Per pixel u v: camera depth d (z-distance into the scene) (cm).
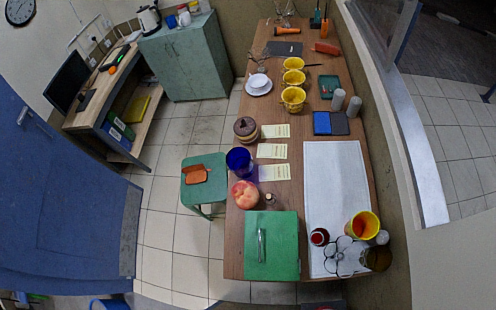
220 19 139.2
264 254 48.0
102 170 88.5
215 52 142.6
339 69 97.7
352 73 93.0
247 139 70.2
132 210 113.4
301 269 53.1
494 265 16.7
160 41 115.6
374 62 70.2
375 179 68.6
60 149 54.9
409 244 42.7
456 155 158.9
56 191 48.8
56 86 56.8
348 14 93.2
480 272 19.0
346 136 77.6
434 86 206.0
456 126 176.9
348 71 97.3
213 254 114.8
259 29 117.1
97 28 95.0
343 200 64.7
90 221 69.9
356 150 74.5
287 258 47.8
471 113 188.5
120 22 115.2
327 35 114.6
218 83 161.6
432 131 171.9
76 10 65.8
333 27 120.7
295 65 93.5
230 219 60.2
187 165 100.3
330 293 105.0
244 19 142.4
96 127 82.4
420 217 42.4
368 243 55.8
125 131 120.8
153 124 166.5
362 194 65.8
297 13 141.4
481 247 20.4
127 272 88.1
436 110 186.3
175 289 97.6
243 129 68.9
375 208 63.4
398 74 65.9
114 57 101.1
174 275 103.0
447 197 138.2
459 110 189.2
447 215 40.7
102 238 76.1
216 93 172.2
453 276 24.9
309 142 75.6
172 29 114.6
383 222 59.8
